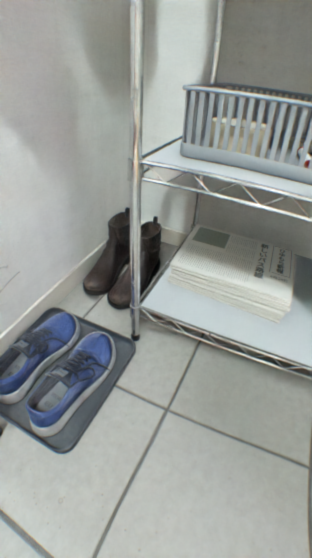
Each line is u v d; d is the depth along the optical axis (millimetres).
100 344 607
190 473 444
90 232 824
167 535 372
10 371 557
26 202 562
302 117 324
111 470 444
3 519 379
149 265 812
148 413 536
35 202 586
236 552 359
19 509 388
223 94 349
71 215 717
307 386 581
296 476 436
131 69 331
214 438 495
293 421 517
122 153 843
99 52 592
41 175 576
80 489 417
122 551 357
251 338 548
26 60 439
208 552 358
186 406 550
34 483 418
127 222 890
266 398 562
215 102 539
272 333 558
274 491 419
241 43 584
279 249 692
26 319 660
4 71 411
